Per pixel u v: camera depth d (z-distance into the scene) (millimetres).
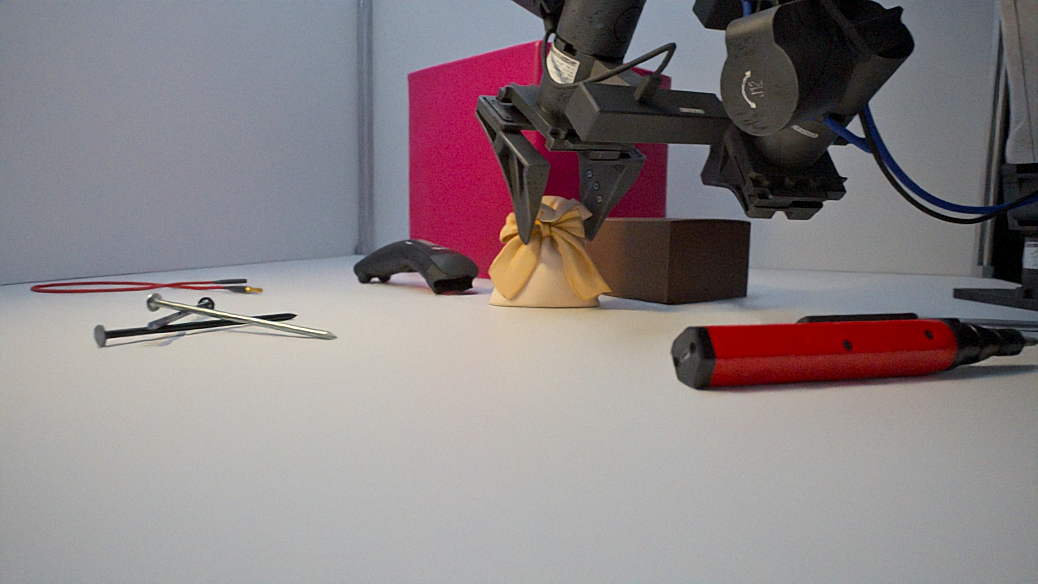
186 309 439
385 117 1316
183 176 900
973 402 293
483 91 826
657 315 546
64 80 735
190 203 914
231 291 662
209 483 191
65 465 202
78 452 213
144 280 754
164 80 863
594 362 362
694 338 305
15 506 174
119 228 810
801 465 213
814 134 460
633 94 441
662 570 147
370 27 1299
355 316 512
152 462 206
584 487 192
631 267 647
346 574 144
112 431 234
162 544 155
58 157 732
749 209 498
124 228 817
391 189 1328
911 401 293
